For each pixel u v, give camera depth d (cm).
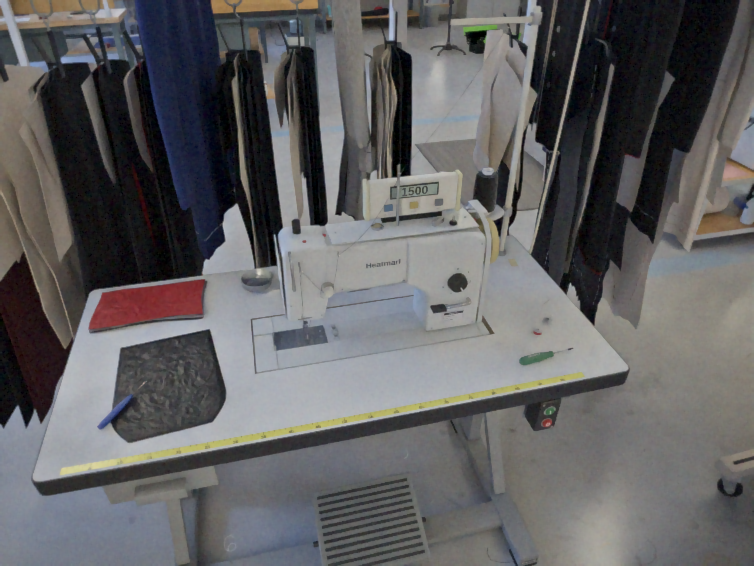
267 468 182.9
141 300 129.3
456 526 159.9
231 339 119.6
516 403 107.7
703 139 172.6
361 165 146.1
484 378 109.6
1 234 133.6
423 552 148.7
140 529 164.4
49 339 169.3
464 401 104.5
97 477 91.8
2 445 189.9
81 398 105.2
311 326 123.4
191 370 111.5
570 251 188.6
